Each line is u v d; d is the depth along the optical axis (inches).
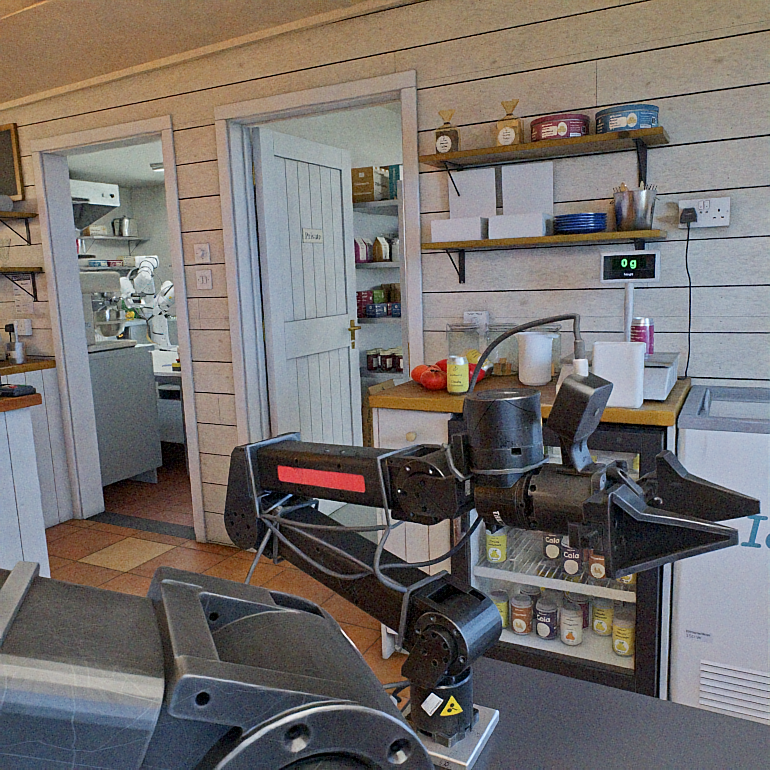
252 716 5.64
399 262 154.47
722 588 72.40
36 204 144.67
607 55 90.33
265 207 125.83
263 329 129.73
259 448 30.08
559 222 90.37
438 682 25.17
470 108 99.69
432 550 87.44
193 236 126.84
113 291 168.68
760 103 83.51
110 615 6.37
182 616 6.48
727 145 85.79
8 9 97.90
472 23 97.63
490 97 98.13
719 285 88.89
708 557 72.54
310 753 5.78
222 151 120.03
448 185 102.06
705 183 87.56
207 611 7.20
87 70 125.91
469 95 99.45
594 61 91.18
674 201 89.51
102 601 6.59
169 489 173.48
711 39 84.95
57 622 5.89
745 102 84.20
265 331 129.90
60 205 145.33
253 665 6.48
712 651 73.89
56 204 144.48
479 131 99.64
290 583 117.86
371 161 172.64
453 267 104.76
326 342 146.11
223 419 130.61
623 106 83.39
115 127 130.38
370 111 171.12
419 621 25.38
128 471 171.05
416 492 24.29
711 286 89.33
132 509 159.30
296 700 5.76
